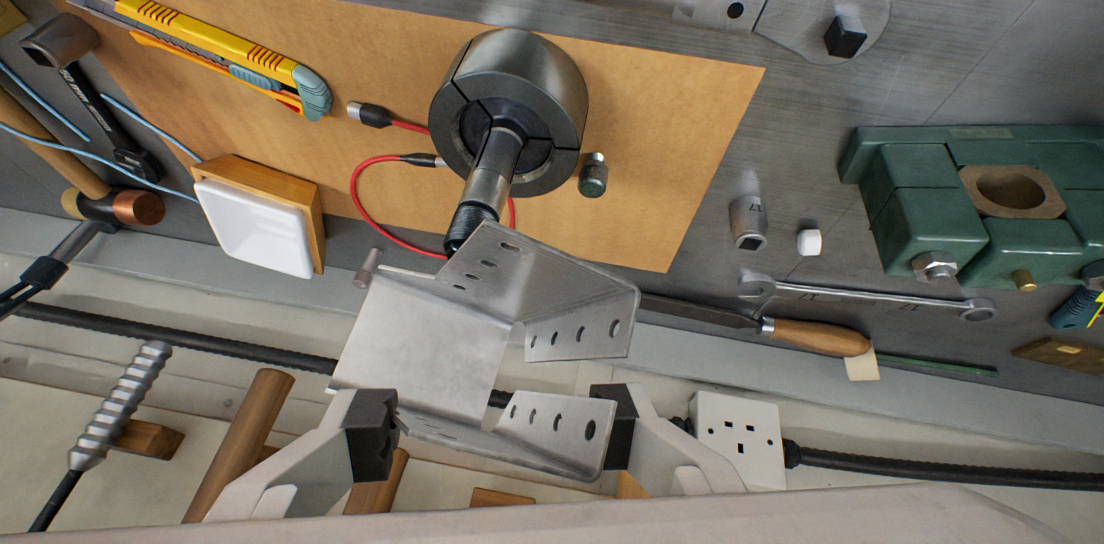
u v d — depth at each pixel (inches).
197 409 18.61
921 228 9.29
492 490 15.71
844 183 11.99
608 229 16.00
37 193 20.60
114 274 21.95
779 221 14.35
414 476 17.05
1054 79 9.67
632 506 3.18
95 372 19.17
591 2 9.14
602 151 13.23
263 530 2.86
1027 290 8.99
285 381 15.86
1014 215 9.18
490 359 7.75
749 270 16.57
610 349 4.70
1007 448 20.05
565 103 10.25
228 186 15.13
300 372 19.87
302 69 12.36
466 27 10.88
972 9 8.89
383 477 4.48
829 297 16.58
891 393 19.78
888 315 17.38
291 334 20.83
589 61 11.06
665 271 17.43
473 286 6.37
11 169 19.34
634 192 14.34
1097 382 18.70
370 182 16.08
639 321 20.91
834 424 20.14
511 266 5.08
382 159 14.71
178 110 14.77
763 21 8.98
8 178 19.97
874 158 11.06
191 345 19.47
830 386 19.78
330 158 15.42
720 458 4.01
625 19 10.14
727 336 20.68
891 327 17.98
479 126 11.31
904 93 10.44
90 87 14.62
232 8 11.50
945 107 10.54
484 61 9.96
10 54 14.04
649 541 2.91
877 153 10.93
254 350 19.37
